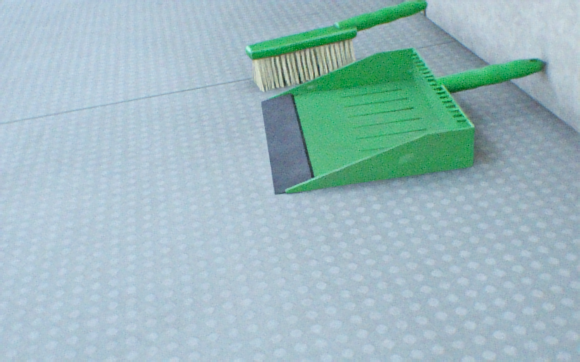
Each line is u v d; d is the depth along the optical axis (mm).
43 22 1367
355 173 704
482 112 817
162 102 952
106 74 1072
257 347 523
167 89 991
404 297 553
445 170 713
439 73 931
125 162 809
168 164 793
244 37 1151
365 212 663
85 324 568
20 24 1374
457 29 1022
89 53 1170
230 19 1246
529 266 568
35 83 1073
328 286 575
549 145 734
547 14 766
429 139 691
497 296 542
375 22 962
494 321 519
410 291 558
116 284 610
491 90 867
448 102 751
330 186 709
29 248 675
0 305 602
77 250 662
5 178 808
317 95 903
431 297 549
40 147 871
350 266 595
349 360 501
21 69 1138
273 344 524
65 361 533
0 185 795
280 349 518
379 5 1219
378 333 521
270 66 954
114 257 646
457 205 656
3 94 1047
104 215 712
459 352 496
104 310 581
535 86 825
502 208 644
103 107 960
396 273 580
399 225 639
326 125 825
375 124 812
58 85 1054
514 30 849
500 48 896
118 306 583
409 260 593
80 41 1233
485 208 647
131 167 797
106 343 545
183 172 773
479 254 589
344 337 522
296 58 983
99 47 1191
